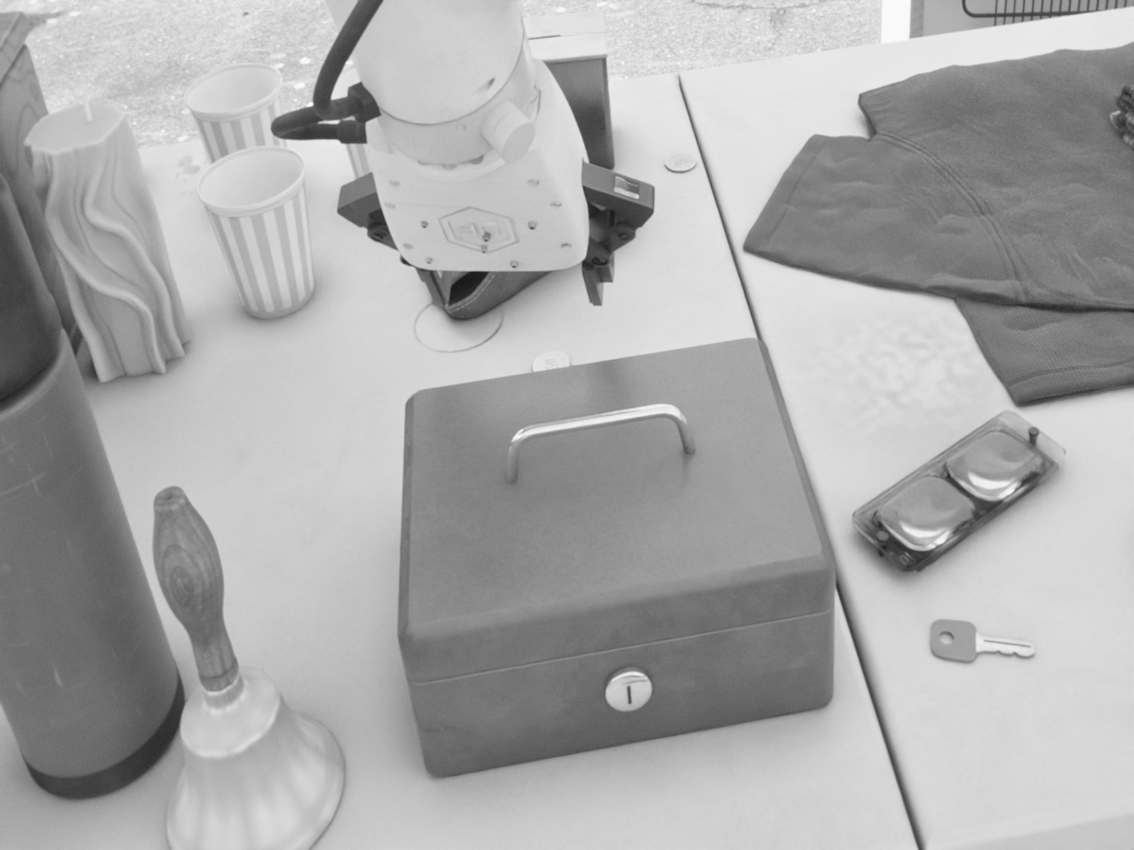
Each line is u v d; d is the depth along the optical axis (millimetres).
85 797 607
